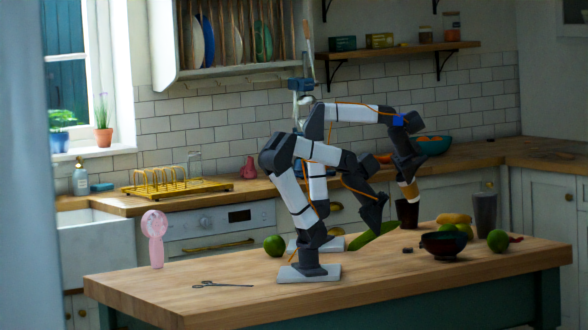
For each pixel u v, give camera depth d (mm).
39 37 1116
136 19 6797
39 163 1120
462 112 7742
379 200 4602
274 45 6926
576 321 6785
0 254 1111
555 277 4798
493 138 7854
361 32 7405
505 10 7843
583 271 6705
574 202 6710
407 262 4671
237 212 6440
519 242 4884
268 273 4630
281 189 4463
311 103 6733
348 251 4917
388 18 7478
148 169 6433
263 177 6861
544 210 6920
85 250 6059
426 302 4581
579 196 6674
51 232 1131
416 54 7580
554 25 7613
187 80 6841
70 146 6905
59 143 6701
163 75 6734
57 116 6686
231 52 6872
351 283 4407
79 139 6949
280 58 7098
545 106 7755
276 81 7178
